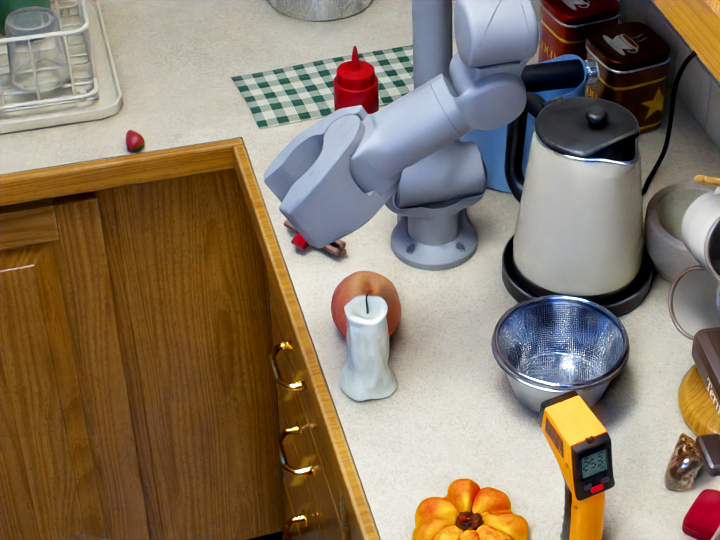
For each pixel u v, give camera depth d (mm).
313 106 2124
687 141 2099
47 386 2201
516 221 1937
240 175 2012
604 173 1694
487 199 1972
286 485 2285
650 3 2234
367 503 1549
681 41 2150
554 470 1596
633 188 1733
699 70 2107
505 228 1924
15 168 1982
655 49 2048
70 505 2346
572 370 1718
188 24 2294
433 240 1850
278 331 2073
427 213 1823
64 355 2186
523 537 1492
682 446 1585
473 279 1841
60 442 2269
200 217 2147
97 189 2014
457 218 1852
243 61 2216
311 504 2034
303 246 1861
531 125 1919
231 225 2173
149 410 2316
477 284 1834
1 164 1988
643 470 1601
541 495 1567
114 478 2342
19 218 2025
